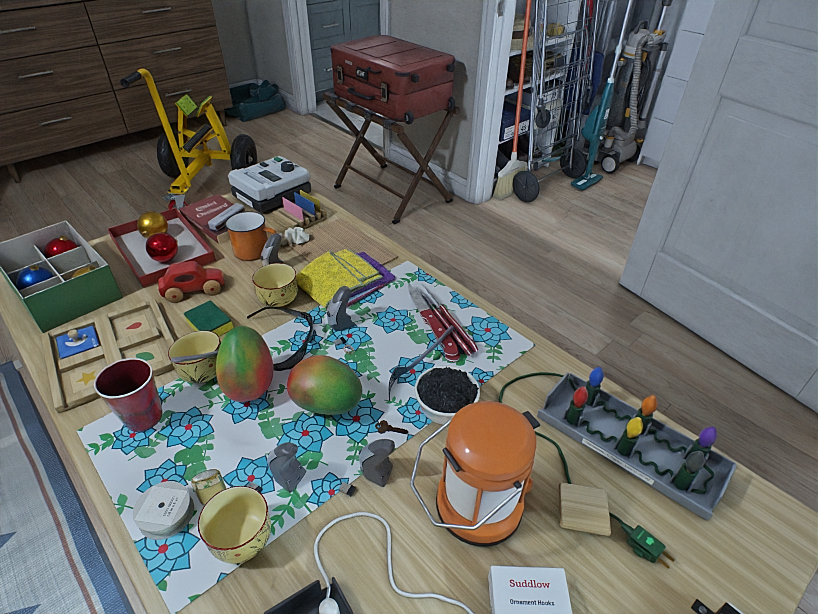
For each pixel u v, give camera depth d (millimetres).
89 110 2982
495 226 2694
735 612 609
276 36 3617
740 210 1781
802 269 1682
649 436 830
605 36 2749
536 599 622
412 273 1149
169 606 637
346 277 1080
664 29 3174
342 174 2950
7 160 2841
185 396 882
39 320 978
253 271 1149
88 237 2570
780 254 1722
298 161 3228
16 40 2623
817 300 1677
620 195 2958
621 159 3117
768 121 1622
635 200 2917
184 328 1010
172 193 2635
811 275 1666
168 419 846
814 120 1514
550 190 2991
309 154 3305
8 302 1060
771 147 1634
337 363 832
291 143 3426
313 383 803
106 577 1369
